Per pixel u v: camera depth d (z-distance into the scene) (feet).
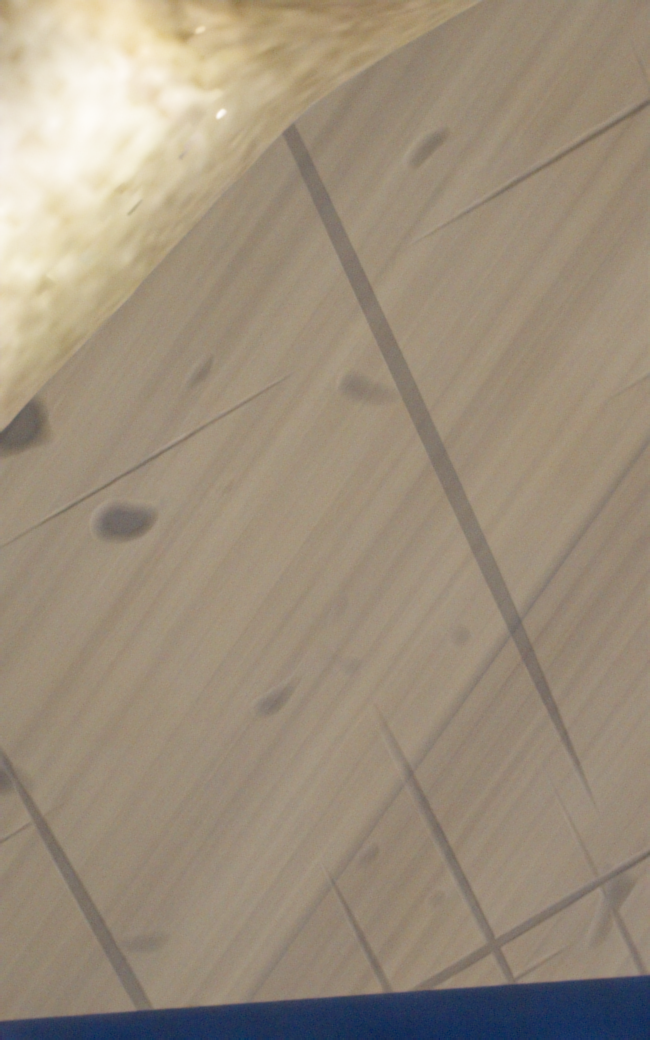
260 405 0.713
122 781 0.733
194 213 0.466
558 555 0.743
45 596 0.715
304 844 0.750
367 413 0.720
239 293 0.704
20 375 0.458
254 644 0.731
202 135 0.445
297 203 0.701
